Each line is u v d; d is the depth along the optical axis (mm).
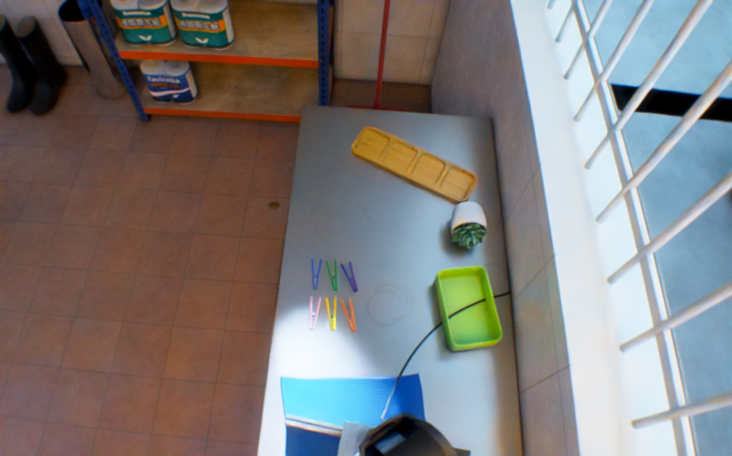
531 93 1092
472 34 1676
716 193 612
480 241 1147
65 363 1802
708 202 630
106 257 2023
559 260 893
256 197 2202
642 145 2551
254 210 2169
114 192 2176
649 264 758
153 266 2016
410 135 1333
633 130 2599
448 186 1252
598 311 848
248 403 1778
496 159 1314
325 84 2120
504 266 1159
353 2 2171
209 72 2419
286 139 2365
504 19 1302
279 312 1078
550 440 845
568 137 1036
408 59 2445
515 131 1169
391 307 1097
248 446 1706
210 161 2282
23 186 2166
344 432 939
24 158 2240
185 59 2024
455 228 1162
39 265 1986
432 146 1319
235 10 2137
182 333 1889
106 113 2392
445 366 1039
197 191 2201
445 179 1261
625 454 733
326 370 1022
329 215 1201
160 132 2350
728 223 2341
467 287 1125
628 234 928
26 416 1697
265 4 2165
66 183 2186
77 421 1704
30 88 2414
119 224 2100
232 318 1930
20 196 2140
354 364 1031
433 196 1243
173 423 1727
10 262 1984
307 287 1109
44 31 2346
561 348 838
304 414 976
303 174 1255
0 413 1693
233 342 1884
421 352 1051
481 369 1039
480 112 1513
